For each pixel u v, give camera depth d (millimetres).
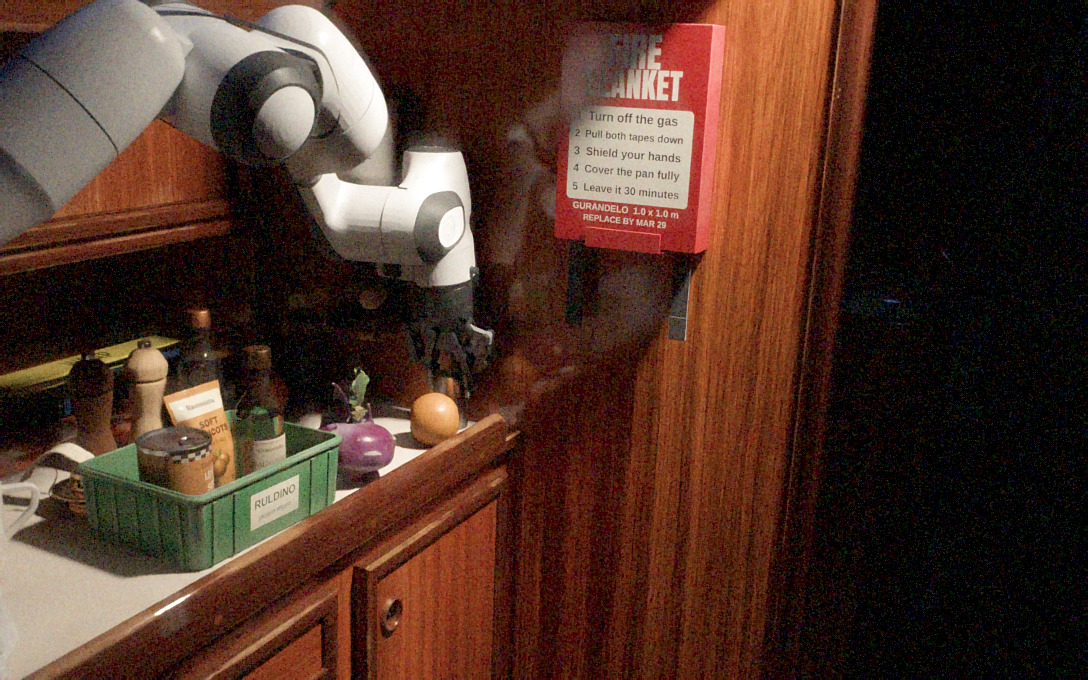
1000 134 4539
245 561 1065
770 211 1360
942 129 4628
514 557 1640
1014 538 3520
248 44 983
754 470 1447
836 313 1348
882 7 4168
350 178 1487
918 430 2304
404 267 1481
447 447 1398
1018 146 4508
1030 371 4698
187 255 1776
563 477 1572
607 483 1544
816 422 1386
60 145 879
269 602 1104
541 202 1489
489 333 1513
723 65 1344
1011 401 4759
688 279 1396
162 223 1486
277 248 1696
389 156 1493
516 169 1493
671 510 1511
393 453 1367
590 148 1388
